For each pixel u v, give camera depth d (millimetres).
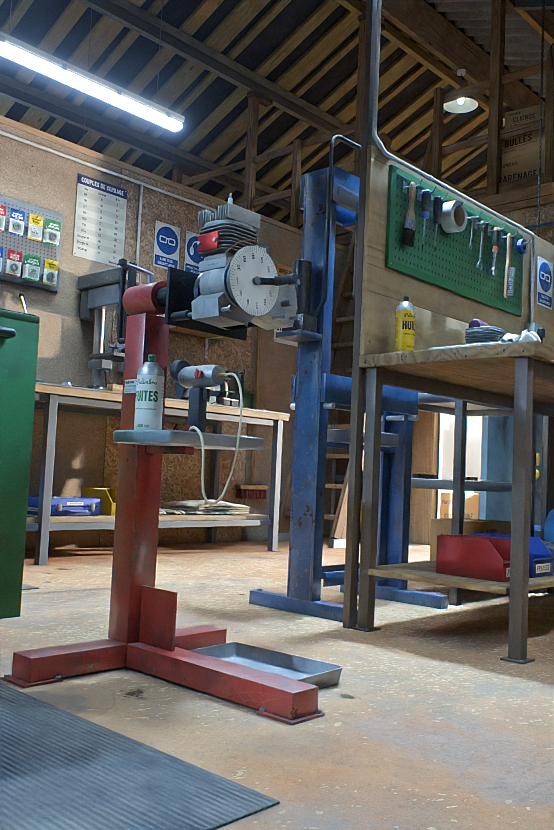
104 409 4899
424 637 2536
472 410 3981
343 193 2961
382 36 7954
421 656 2262
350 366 6727
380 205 2758
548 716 1730
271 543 5093
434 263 2975
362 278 2706
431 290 2988
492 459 4948
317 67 8119
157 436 1789
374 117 2743
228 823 1130
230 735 1512
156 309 2038
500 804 1245
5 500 1922
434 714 1707
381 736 1546
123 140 8129
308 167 9527
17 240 4493
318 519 2863
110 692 1763
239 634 2454
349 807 1208
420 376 2855
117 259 5007
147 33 6964
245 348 5822
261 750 1438
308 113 8519
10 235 4463
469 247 3111
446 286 3035
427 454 6201
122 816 1130
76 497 4347
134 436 1846
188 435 1795
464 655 2300
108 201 4964
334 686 1898
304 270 2875
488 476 4902
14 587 1936
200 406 2003
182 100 8060
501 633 2662
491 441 4940
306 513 2879
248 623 2638
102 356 4485
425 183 2939
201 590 3314
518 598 2259
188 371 2020
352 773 1347
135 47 7305
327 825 1142
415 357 2535
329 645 2353
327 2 7348
